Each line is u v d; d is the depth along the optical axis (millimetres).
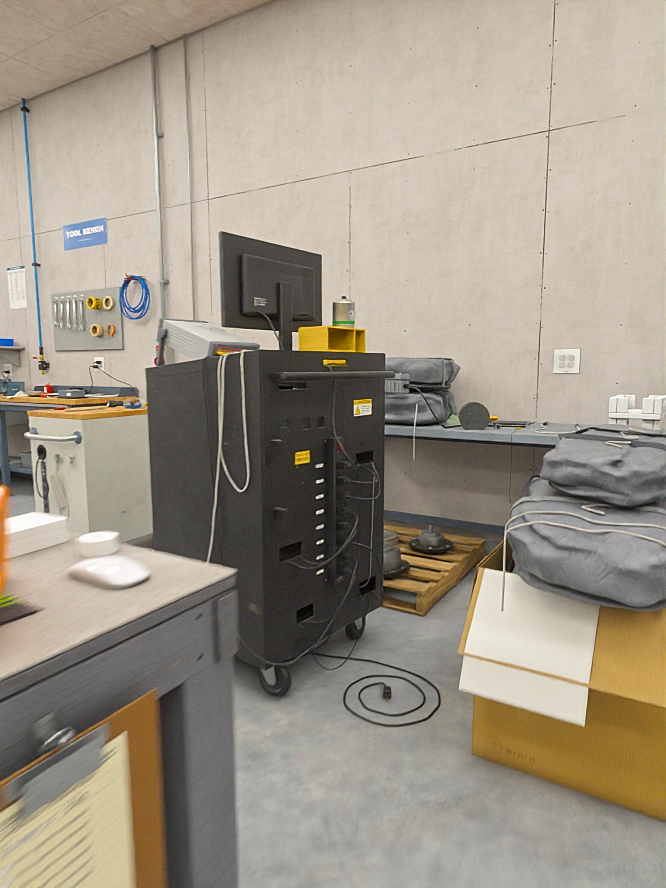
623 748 1491
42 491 3284
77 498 3123
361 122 3622
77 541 886
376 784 1597
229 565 1953
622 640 1381
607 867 1331
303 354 1909
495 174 3245
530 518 1426
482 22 3186
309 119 3808
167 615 662
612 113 2919
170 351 4664
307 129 3824
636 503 1404
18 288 5676
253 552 1869
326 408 2024
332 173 3768
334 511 2049
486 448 3457
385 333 3708
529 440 2676
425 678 2140
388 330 3695
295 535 1954
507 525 1476
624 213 2944
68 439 3016
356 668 2212
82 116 4922
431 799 1541
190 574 744
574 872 1318
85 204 5034
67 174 5109
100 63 4629
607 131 2940
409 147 3482
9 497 5144
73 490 3133
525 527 1416
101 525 3170
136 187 4693
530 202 3168
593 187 3002
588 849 1380
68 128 5031
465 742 1775
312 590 2049
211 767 751
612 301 3019
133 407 3405
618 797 1512
